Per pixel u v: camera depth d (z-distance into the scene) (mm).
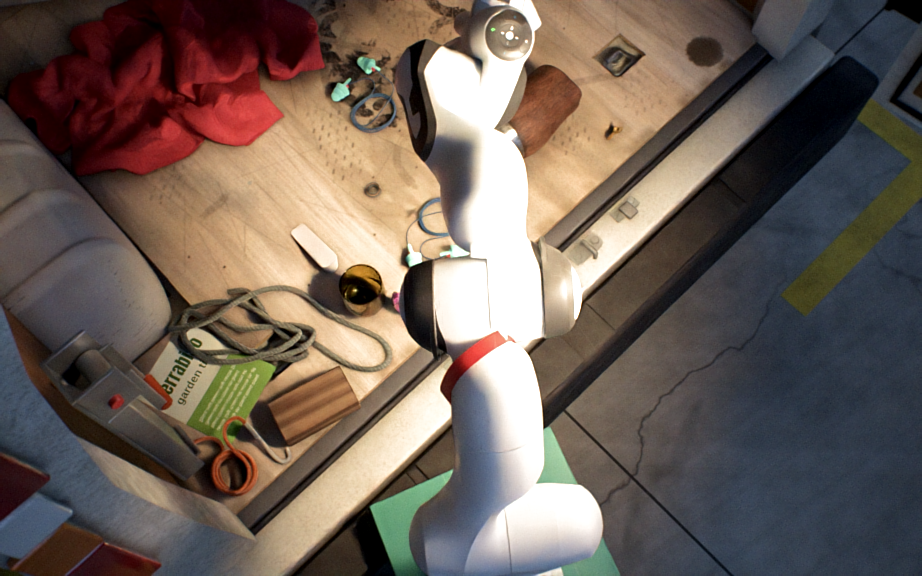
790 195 2516
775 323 2386
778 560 2176
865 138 2573
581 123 1895
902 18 2713
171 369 1726
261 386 1710
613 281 1838
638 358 2361
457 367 1107
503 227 1133
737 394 2321
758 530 2202
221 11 2007
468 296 1121
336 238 1815
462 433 1138
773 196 2020
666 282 1844
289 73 1901
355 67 1956
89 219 1676
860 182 2525
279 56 1936
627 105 1908
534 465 1167
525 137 1767
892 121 2590
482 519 1192
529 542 1230
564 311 1126
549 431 1671
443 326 1127
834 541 2189
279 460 1652
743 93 1958
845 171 2538
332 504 1670
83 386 1243
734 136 1922
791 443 2274
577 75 1936
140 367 1729
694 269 1920
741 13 1983
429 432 1714
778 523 2207
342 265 1794
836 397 2313
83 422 1412
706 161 1902
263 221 1831
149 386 1253
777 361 2350
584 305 1830
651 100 1911
